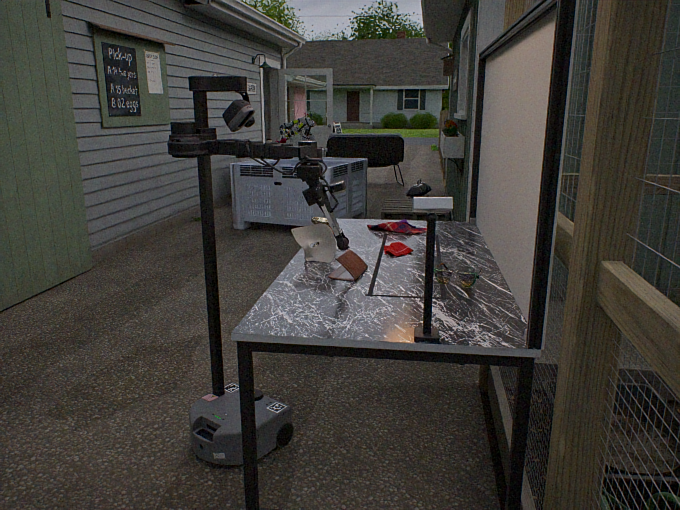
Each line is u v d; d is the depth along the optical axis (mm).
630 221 973
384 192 8894
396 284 1755
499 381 2376
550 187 1188
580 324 1034
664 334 722
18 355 3008
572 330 1052
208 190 2046
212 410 2150
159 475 2019
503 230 1864
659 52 871
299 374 2786
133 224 5383
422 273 1872
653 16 888
